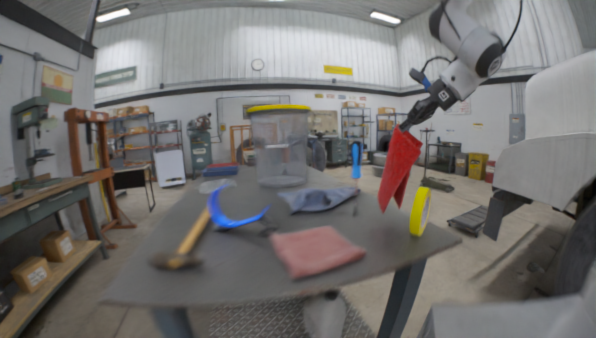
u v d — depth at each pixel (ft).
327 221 2.002
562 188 1.737
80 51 5.452
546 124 2.840
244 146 19.373
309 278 1.179
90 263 4.887
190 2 15.690
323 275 1.199
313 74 21.353
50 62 3.903
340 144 21.197
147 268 1.198
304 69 21.033
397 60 23.299
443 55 16.410
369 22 21.429
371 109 23.670
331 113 22.547
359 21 21.141
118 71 16.239
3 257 2.022
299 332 2.515
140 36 16.097
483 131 13.948
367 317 3.652
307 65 21.005
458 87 1.216
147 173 18.072
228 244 1.607
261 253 1.479
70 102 5.571
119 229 7.717
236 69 19.480
